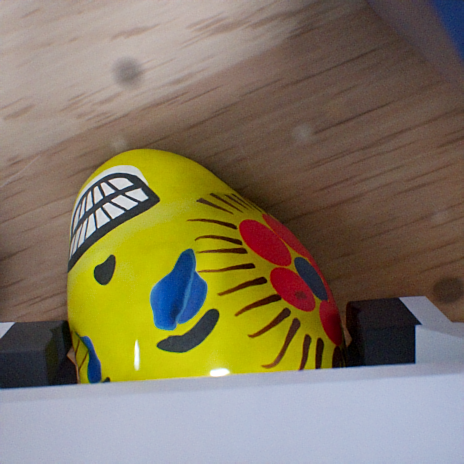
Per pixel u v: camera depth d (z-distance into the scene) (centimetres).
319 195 13.4
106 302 10.1
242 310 9.6
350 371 6.8
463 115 12.4
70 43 12.5
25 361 10.3
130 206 11.0
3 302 15.2
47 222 14.2
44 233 14.3
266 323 9.7
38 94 13.0
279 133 12.9
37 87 12.9
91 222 11.3
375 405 5.9
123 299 9.9
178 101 12.8
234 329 9.4
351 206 13.4
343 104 12.5
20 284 15.0
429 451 5.2
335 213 13.5
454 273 13.9
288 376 6.8
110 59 12.6
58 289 14.9
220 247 10.3
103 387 6.8
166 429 5.8
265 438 5.5
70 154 13.5
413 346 10.2
